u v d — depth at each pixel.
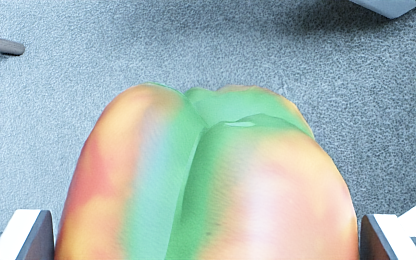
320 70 1.181
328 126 1.187
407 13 1.119
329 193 0.160
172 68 1.283
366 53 1.150
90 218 0.154
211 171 0.152
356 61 1.157
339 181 0.164
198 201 0.153
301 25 1.185
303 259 0.154
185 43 1.268
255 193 0.151
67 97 1.376
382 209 1.169
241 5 1.220
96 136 0.158
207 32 1.249
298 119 0.178
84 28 1.345
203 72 1.261
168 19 1.275
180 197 0.156
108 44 1.328
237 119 0.172
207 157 0.154
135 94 0.160
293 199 0.154
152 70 1.299
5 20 1.416
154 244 0.154
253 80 1.227
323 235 0.158
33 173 1.428
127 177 0.153
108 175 0.154
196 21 1.255
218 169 0.152
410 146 1.141
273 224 0.151
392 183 1.158
